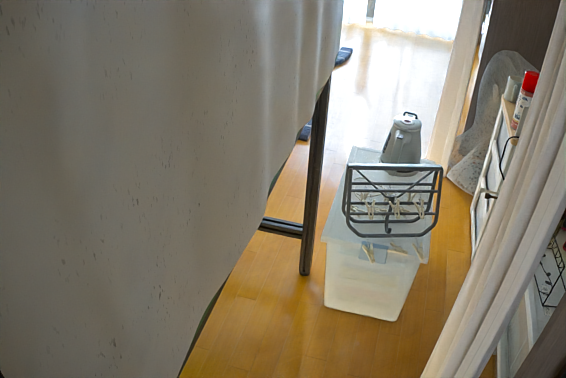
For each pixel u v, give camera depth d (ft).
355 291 5.642
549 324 2.662
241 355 5.242
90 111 0.980
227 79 1.729
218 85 1.666
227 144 1.878
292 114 2.970
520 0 7.020
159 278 1.514
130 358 1.337
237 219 2.203
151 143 1.310
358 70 11.795
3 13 0.662
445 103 7.700
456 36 7.276
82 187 0.987
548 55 2.539
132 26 1.084
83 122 0.957
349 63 12.133
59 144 0.880
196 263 1.870
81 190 0.984
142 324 1.409
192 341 2.040
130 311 1.309
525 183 2.548
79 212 0.988
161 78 1.295
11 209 0.792
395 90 10.983
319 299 5.959
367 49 13.056
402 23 14.385
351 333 5.551
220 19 1.548
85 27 0.902
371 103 10.354
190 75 1.462
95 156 1.029
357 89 10.889
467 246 6.832
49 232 0.902
